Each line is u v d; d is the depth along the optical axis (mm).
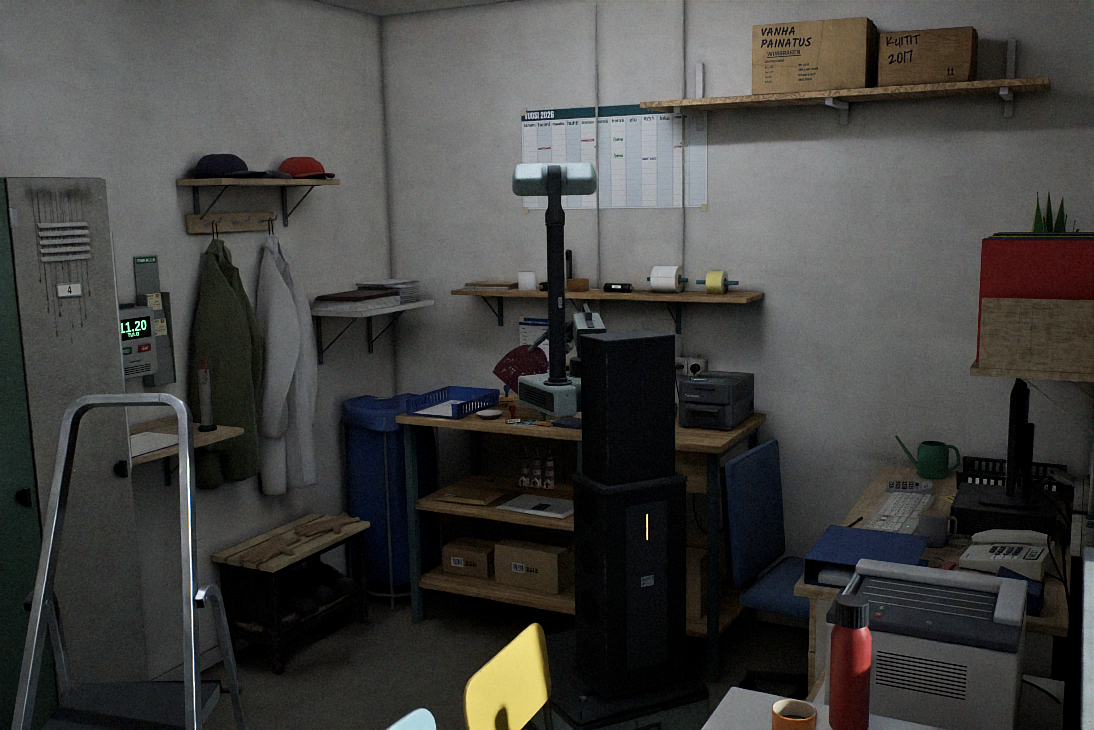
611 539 3106
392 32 4766
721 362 4292
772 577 3591
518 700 2270
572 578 4339
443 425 4177
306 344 4263
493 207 4666
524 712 2292
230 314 3855
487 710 2145
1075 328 2552
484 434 4871
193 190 3838
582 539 3225
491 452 4868
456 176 4728
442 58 4668
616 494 3092
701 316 4301
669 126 4236
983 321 2644
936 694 2206
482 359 4813
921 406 3958
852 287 4007
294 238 4351
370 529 4578
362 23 4673
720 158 4164
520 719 2272
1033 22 3595
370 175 4787
